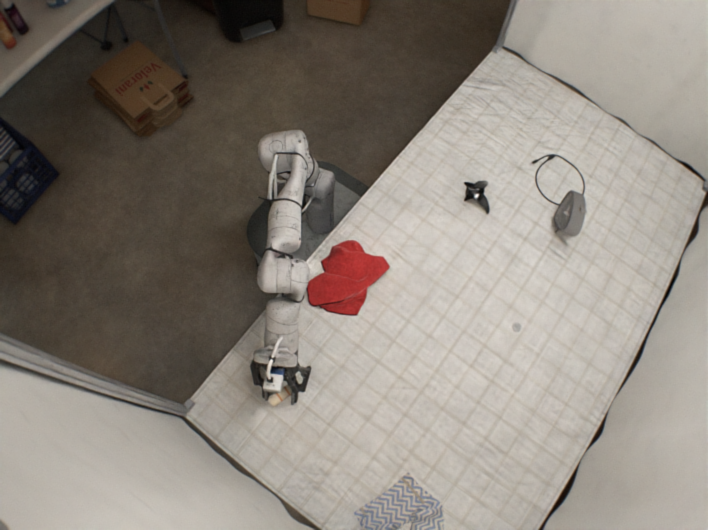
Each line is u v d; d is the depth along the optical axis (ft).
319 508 3.508
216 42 8.315
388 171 4.556
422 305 4.108
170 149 7.467
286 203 3.412
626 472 2.959
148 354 6.321
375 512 3.495
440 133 4.736
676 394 2.964
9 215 6.694
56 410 1.727
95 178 7.244
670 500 2.343
